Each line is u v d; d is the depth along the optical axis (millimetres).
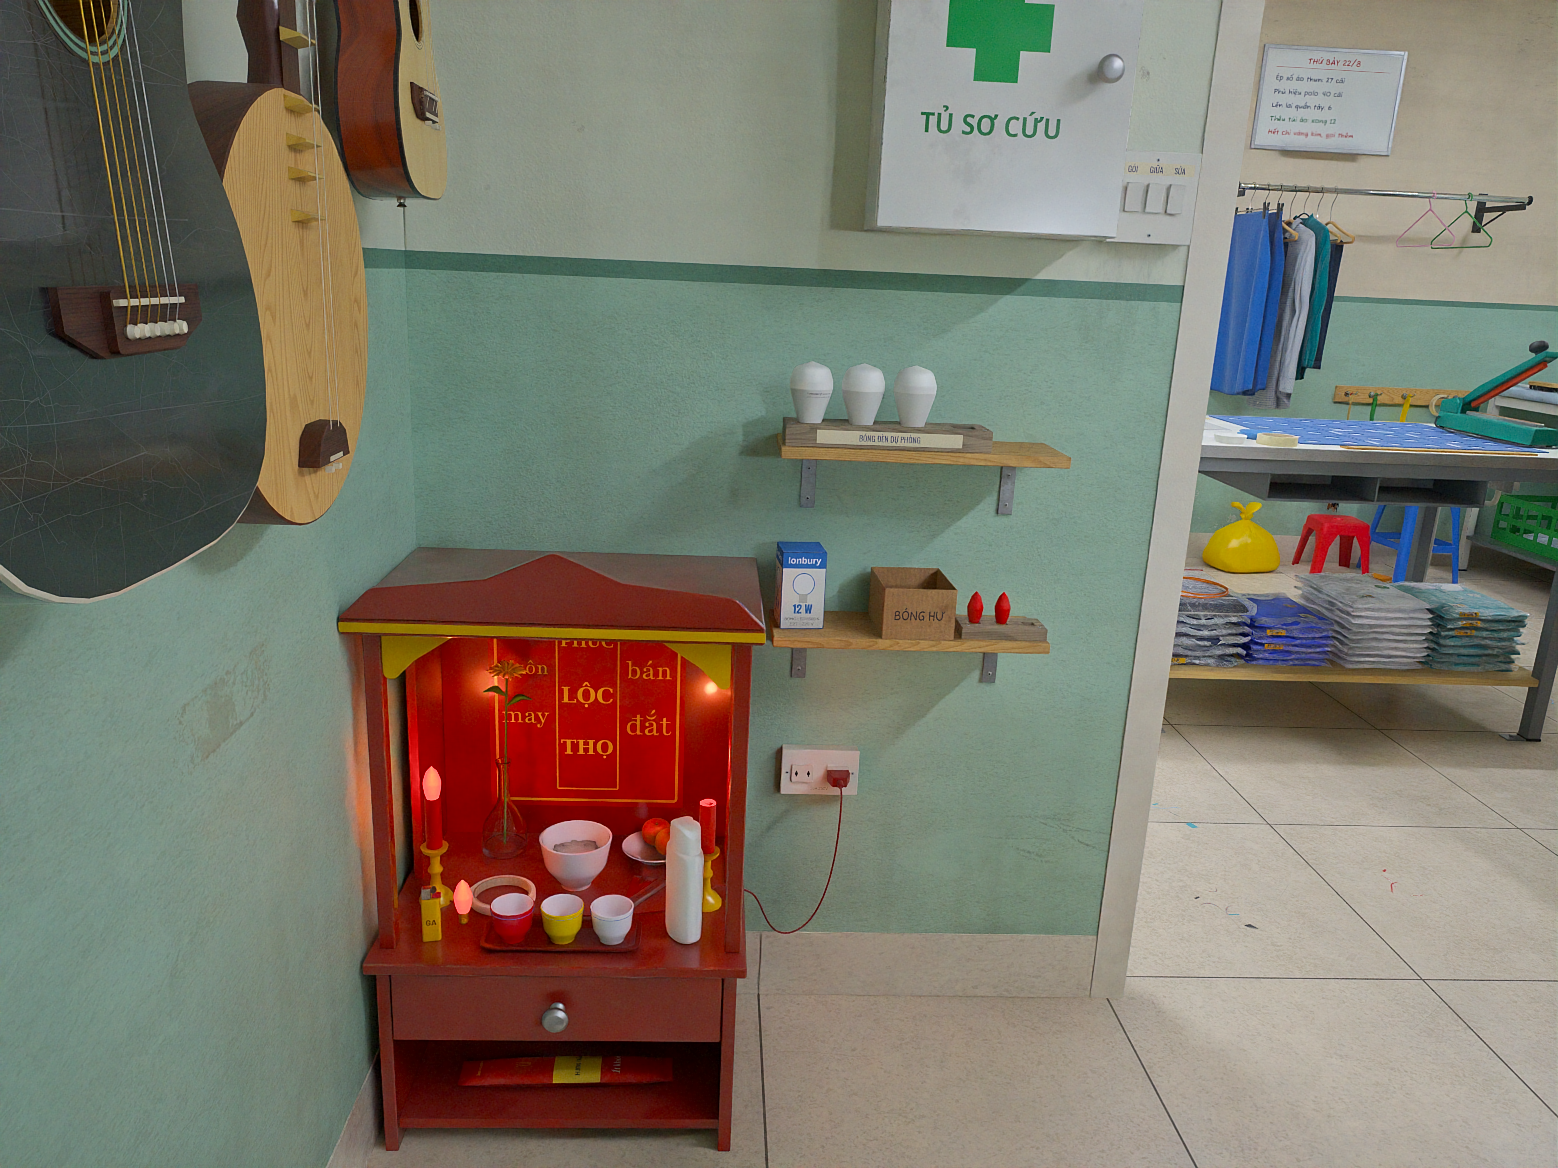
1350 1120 1699
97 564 541
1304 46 4653
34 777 753
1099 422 1700
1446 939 2193
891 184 1471
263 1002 1159
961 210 1483
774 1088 1711
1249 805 2729
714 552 1726
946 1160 1586
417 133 1241
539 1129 1609
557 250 1600
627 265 1609
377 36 1183
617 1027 1518
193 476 641
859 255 1620
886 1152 1596
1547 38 4702
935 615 1626
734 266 1616
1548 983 2065
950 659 1789
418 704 1609
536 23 1522
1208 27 1562
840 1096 1701
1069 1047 1833
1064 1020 1900
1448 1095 1762
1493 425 3327
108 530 552
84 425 534
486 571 1579
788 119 1568
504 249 1596
